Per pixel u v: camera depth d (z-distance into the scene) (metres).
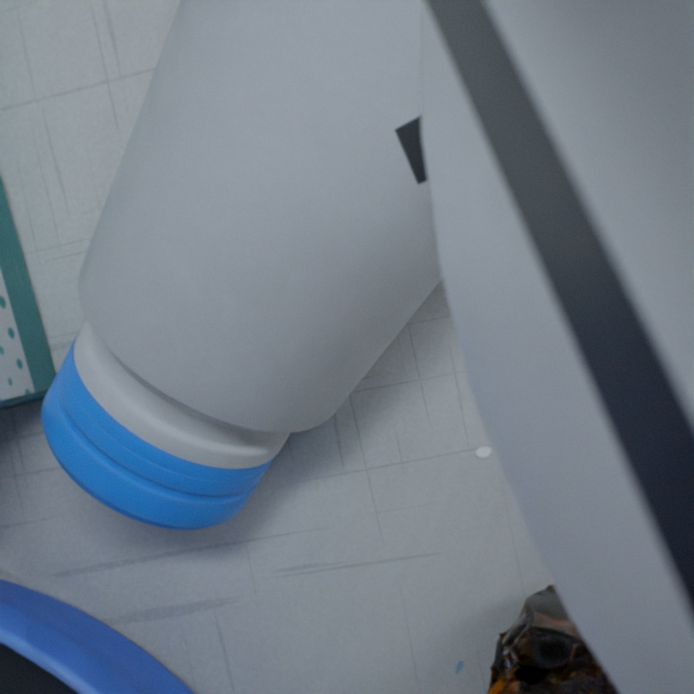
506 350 0.056
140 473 0.214
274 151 0.181
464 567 0.239
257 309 0.193
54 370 0.257
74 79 0.252
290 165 0.182
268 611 0.251
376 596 0.245
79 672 0.226
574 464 0.053
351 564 0.245
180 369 0.200
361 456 0.243
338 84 0.175
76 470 0.217
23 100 0.256
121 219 0.201
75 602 0.262
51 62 0.253
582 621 0.061
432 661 0.243
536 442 0.056
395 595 0.244
